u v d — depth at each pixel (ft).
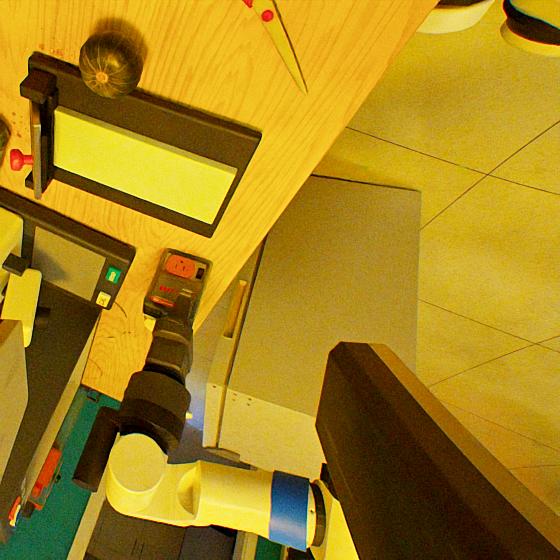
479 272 5.657
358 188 5.241
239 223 2.302
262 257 4.807
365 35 1.507
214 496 1.870
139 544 19.148
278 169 1.988
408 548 0.194
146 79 1.908
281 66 1.671
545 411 7.032
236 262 2.524
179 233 2.524
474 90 4.280
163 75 1.867
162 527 19.572
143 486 1.786
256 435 4.460
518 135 4.435
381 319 4.234
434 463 0.187
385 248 4.702
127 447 1.867
